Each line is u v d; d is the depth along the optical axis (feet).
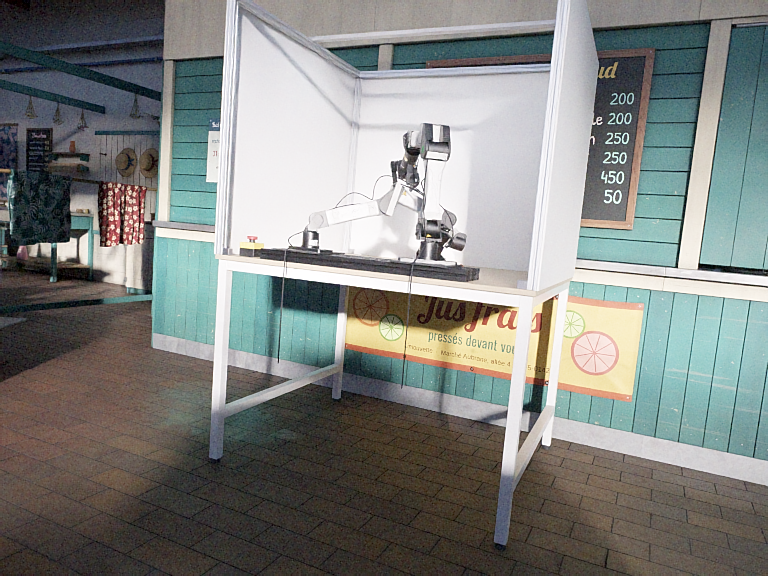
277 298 11.840
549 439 8.929
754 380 8.230
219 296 7.239
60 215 14.386
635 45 8.718
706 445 8.548
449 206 9.513
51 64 16.564
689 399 8.611
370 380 10.982
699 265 13.272
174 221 13.090
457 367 10.186
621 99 8.808
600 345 9.089
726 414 8.410
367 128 10.032
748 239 8.170
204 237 12.548
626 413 9.012
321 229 9.510
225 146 7.011
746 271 8.505
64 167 24.640
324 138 9.257
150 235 21.255
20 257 24.938
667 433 8.771
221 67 12.222
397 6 10.249
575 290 9.238
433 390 10.431
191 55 12.409
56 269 23.401
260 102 7.649
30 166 26.328
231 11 6.875
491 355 9.885
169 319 13.221
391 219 9.956
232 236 7.446
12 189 13.297
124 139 23.537
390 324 10.706
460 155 9.382
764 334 8.143
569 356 9.322
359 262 6.406
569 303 9.265
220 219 7.139
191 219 12.851
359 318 10.986
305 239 6.872
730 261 8.284
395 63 10.462
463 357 10.116
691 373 8.578
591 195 9.081
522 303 5.687
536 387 9.607
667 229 8.677
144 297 17.134
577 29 5.937
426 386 10.487
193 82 12.587
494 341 9.855
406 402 10.674
